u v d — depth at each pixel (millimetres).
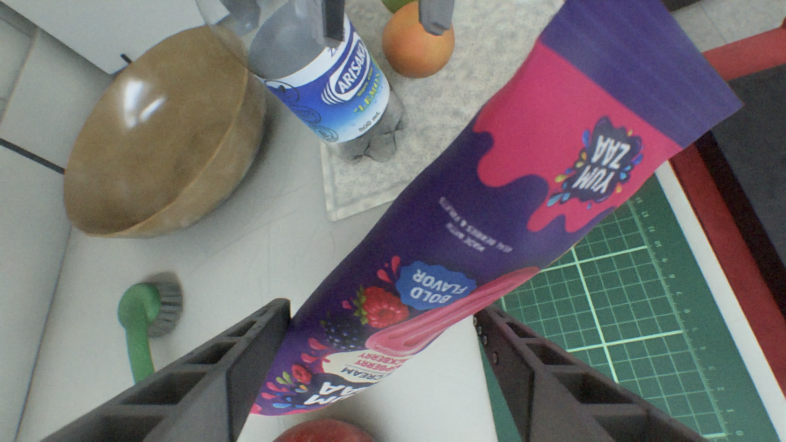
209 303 366
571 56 65
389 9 379
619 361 227
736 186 777
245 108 340
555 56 64
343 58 253
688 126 89
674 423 63
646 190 256
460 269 89
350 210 339
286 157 399
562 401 70
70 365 407
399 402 267
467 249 85
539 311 253
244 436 302
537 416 81
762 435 193
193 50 437
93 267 454
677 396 211
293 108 278
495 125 71
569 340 241
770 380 201
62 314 444
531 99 67
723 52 967
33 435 390
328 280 115
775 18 1166
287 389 135
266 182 396
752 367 205
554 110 69
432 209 85
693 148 912
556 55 64
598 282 246
